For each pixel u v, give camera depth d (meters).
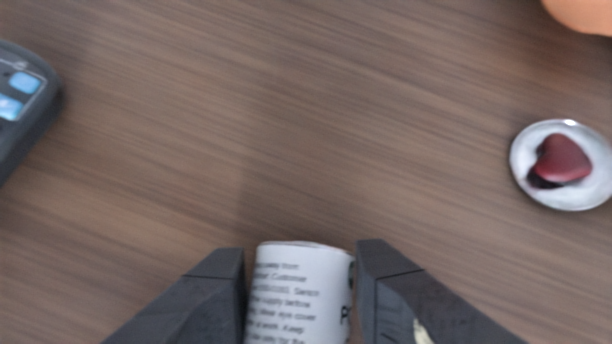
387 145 0.165
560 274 0.153
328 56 0.176
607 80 0.184
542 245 0.156
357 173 0.160
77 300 0.137
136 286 0.140
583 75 0.184
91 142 0.155
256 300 0.117
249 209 0.152
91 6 0.175
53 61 0.165
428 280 0.105
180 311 0.098
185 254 0.144
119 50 0.169
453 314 0.091
